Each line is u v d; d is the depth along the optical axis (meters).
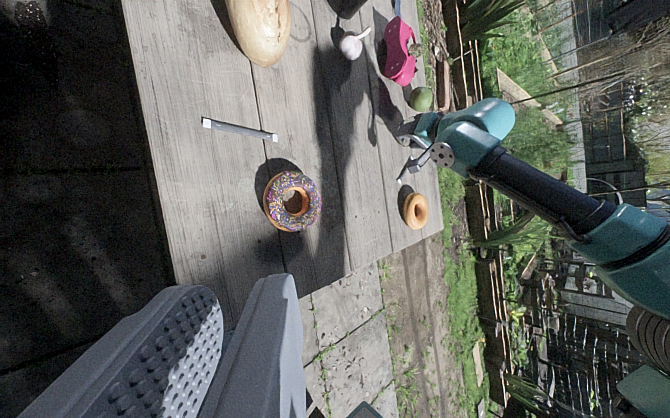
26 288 0.663
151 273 0.847
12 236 0.652
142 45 0.264
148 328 0.057
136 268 0.821
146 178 0.854
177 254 0.275
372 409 0.476
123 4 0.256
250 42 0.305
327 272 0.421
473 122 0.365
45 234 0.691
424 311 2.091
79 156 0.745
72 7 0.752
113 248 0.785
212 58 0.312
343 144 0.465
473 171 0.343
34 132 0.688
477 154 0.334
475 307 2.880
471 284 2.831
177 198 0.278
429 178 0.693
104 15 0.801
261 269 0.341
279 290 0.065
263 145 0.363
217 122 0.307
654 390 0.238
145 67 0.265
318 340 1.310
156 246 0.861
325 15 0.452
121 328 0.057
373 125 0.532
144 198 0.846
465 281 2.688
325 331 1.348
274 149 0.365
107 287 0.771
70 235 0.723
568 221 0.283
